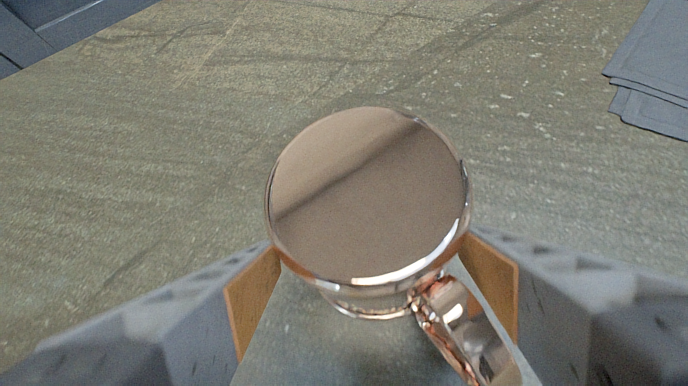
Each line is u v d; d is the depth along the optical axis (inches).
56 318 7.93
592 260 2.77
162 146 10.15
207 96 10.95
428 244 3.96
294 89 10.52
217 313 2.93
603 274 2.47
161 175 9.60
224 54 11.90
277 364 6.74
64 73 12.77
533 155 8.18
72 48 13.54
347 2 12.34
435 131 4.75
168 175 9.56
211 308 2.83
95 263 8.50
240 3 13.35
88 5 17.51
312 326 7.00
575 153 8.05
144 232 8.74
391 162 4.60
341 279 3.92
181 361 2.34
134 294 7.93
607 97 8.69
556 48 9.76
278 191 4.63
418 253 3.93
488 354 3.62
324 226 4.27
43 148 10.89
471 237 4.10
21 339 7.80
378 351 6.59
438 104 9.39
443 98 9.47
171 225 8.73
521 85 9.29
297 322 7.08
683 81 8.39
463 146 8.60
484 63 9.89
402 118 4.94
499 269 3.28
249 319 3.56
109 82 12.09
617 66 9.01
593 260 2.76
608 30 9.81
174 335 2.29
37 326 7.90
